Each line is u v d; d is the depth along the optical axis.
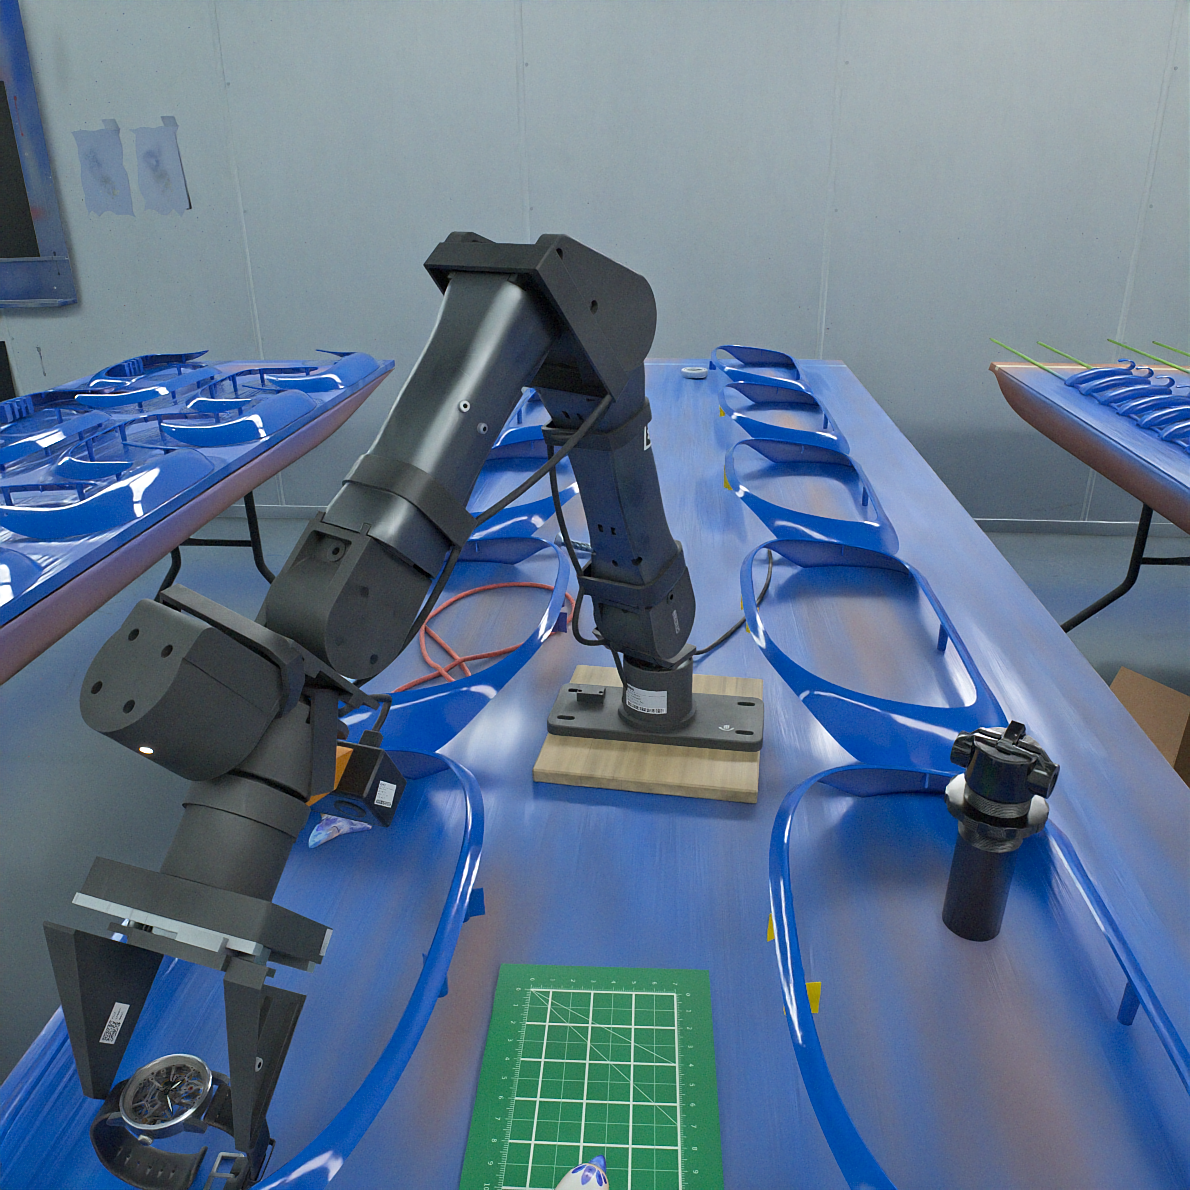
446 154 3.097
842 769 0.691
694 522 1.348
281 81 3.048
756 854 0.688
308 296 3.333
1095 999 0.557
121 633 0.429
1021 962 0.586
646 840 0.704
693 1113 0.491
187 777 0.438
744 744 0.785
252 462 1.761
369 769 0.536
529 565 1.207
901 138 2.950
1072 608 2.831
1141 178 2.925
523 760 0.804
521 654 0.858
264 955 0.423
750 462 1.626
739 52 2.894
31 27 3.041
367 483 0.500
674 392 2.159
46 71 3.095
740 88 2.936
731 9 2.847
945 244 3.066
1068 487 3.356
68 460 1.577
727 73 2.921
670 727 0.799
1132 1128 0.478
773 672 0.940
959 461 3.357
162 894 0.424
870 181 3.010
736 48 2.890
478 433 0.521
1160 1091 0.497
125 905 0.424
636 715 0.805
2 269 3.356
